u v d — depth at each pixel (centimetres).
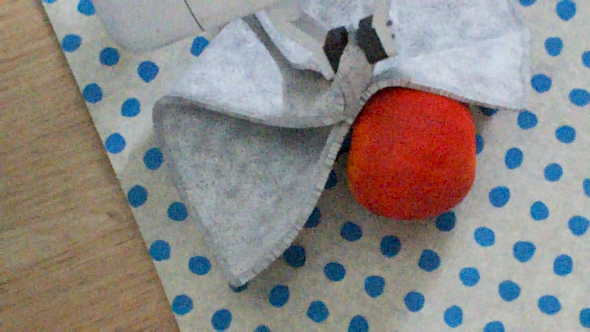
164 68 84.9
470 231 82.9
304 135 83.7
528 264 82.5
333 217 83.2
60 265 82.9
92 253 83.0
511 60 80.2
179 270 82.5
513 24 84.6
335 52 77.7
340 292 82.2
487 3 85.3
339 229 83.0
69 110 84.8
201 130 83.7
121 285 82.6
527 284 82.3
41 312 82.3
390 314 82.0
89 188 83.8
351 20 82.1
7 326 82.2
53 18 85.6
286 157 83.5
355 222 83.1
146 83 84.8
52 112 84.8
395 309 82.1
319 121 79.1
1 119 84.7
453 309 82.0
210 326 81.8
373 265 82.4
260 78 82.2
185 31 77.2
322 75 81.9
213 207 82.9
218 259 81.5
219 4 76.2
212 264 82.6
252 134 83.7
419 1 85.3
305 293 82.1
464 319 81.9
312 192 78.8
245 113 80.9
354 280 82.3
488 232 82.9
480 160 83.8
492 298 82.2
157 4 76.6
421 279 82.4
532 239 82.8
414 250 82.6
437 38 84.8
